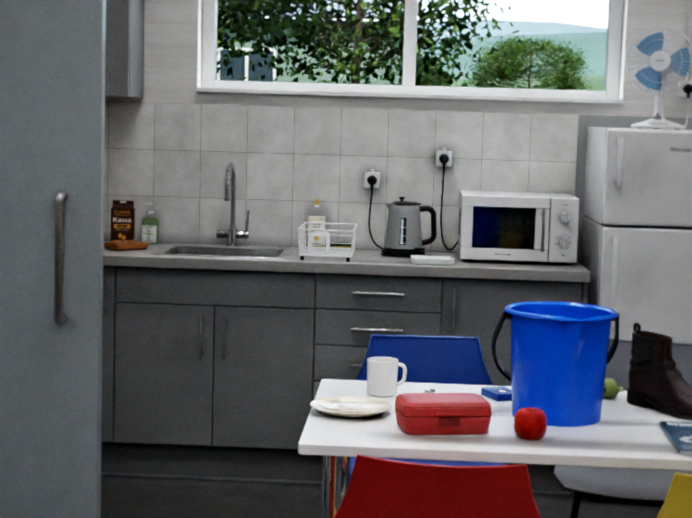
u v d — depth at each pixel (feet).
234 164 18.892
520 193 18.159
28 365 10.828
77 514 10.961
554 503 17.049
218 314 17.274
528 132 18.628
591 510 16.786
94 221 10.716
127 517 15.941
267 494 17.083
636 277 16.717
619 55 18.819
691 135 16.505
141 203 19.019
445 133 18.690
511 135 18.644
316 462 17.621
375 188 18.820
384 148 18.757
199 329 17.167
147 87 18.874
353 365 17.102
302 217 18.916
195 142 18.890
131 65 18.008
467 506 8.488
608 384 11.567
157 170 18.959
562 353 10.408
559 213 17.387
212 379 17.366
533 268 17.065
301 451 9.717
